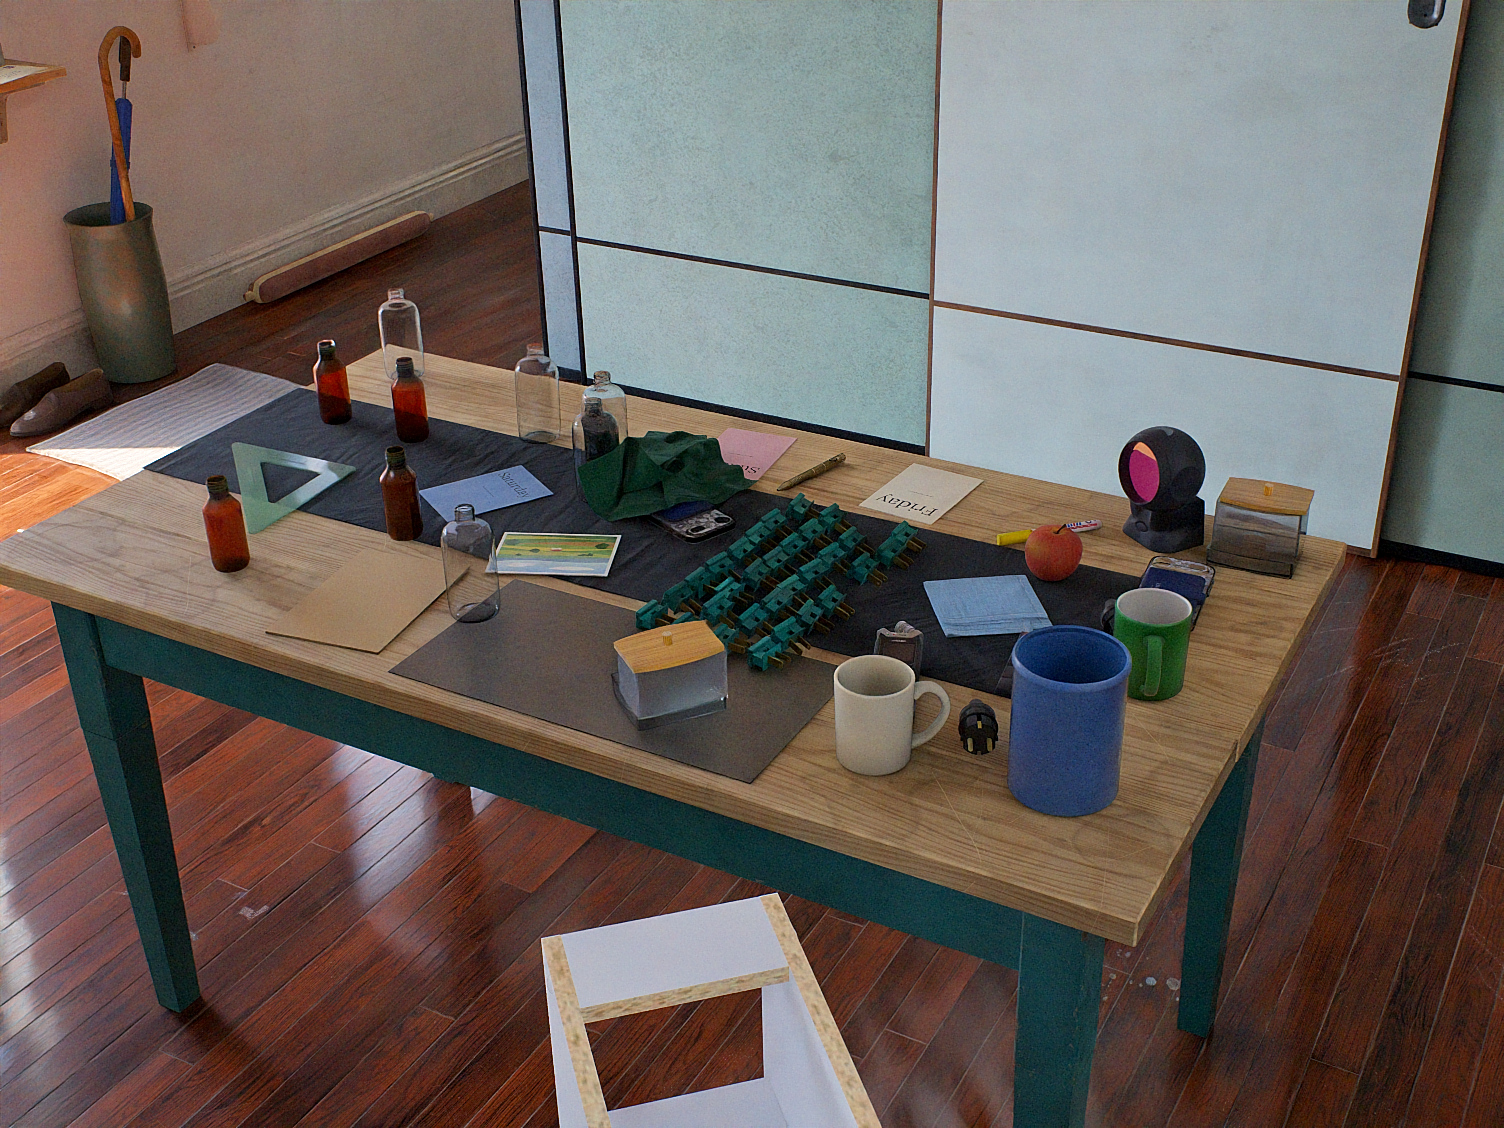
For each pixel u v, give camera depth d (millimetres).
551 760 1927
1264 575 2092
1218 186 3494
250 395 4565
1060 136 3609
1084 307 3744
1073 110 3572
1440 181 3318
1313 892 2742
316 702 2087
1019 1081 1777
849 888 1789
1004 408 3943
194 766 3105
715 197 4115
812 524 2175
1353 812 2920
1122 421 3815
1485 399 3450
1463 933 2653
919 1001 2545
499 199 6068
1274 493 2103
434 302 5173
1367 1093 2374
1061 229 3695
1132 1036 2476
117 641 2232
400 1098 2401
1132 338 3720
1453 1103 2356
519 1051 2473
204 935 2706
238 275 5150
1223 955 2437
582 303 4442
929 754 1781
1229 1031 2481
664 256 4258
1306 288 3496
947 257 3852
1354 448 3588
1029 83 3593
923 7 3668
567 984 1389
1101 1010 2522
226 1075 2446
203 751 3145
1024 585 2074
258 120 5119
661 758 1784
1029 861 1626
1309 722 3156
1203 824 2309
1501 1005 2517
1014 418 3942
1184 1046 2457
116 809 2392
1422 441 3546
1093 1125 2333
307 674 1975
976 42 3611
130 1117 2382
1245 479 2138
